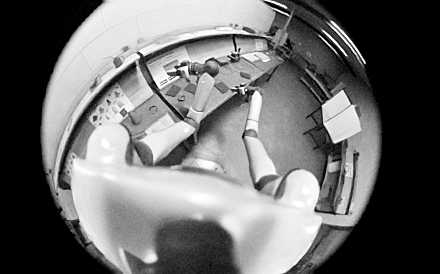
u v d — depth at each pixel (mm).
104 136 102
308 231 51
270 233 62
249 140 467
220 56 1014
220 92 824
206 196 80
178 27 493
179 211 70
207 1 317
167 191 76
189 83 819
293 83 2674
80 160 61
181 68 370
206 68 338
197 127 533
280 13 1757
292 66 3555
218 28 651
